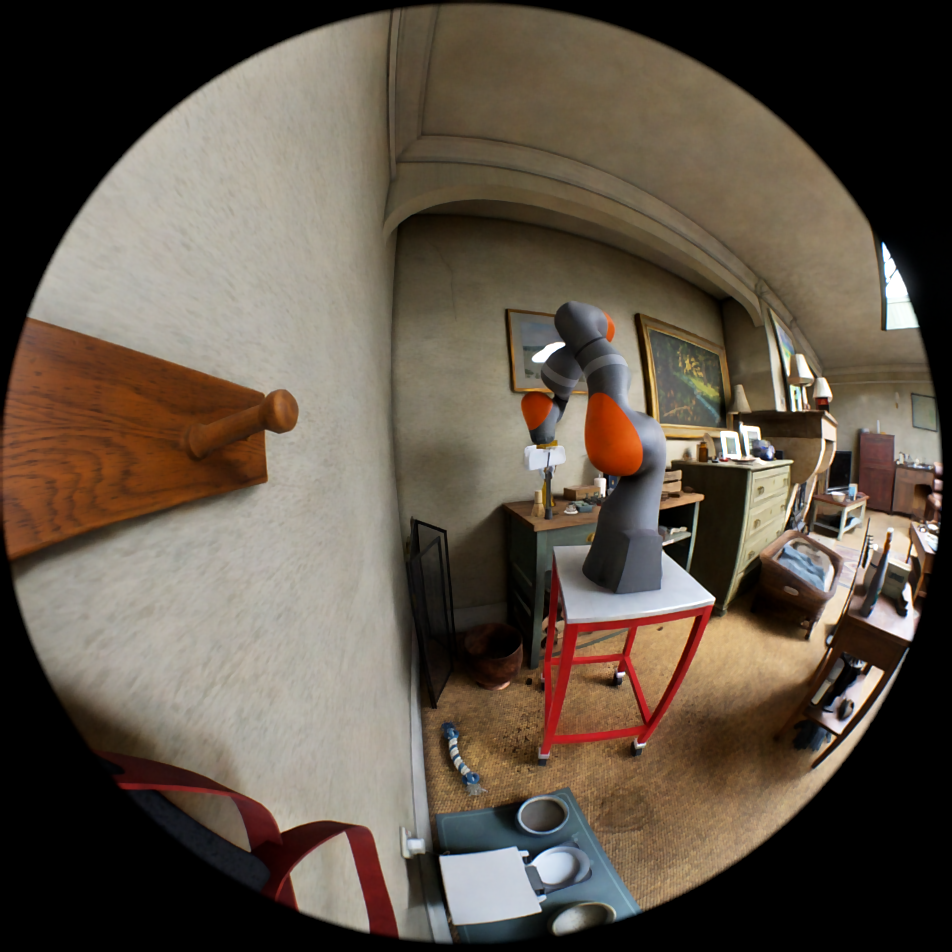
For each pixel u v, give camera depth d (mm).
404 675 804
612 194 848
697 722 502
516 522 1325
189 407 97
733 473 1077
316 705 203
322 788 121
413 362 1320
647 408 1587
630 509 586
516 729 755
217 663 96
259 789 55
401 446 1350
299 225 197
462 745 689
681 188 630
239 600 145
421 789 424
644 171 627
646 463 566
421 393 1342
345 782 166
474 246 1299
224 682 94
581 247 1409
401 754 448
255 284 157
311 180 173
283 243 179
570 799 383
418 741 629
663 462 579
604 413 585
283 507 246
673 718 583
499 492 1457
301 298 260
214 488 122
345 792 151
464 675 1107
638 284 1509
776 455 1234
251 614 155
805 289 714
